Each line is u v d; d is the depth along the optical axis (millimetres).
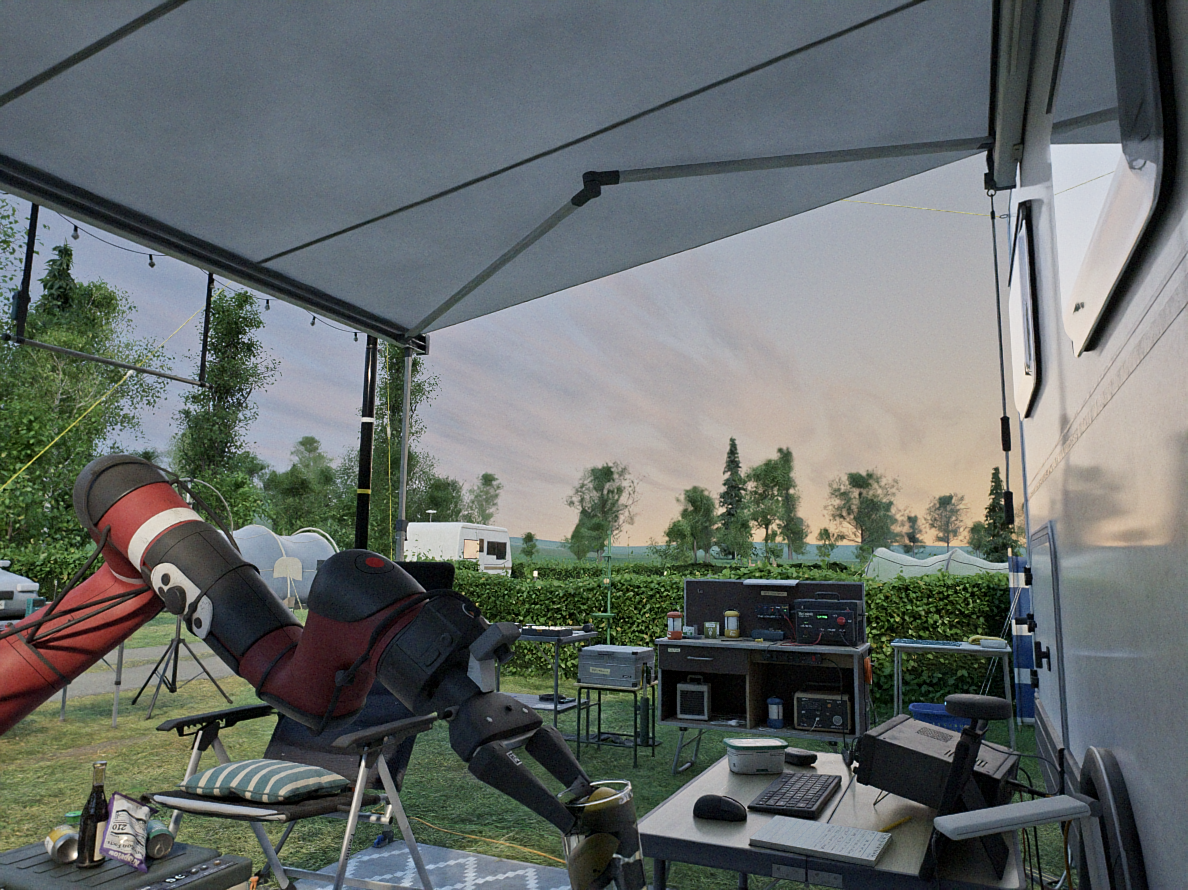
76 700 6712
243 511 27336
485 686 746
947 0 2101
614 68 2130
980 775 1468
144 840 1942
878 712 6605
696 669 4531
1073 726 2044
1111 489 1329
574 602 8007
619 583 7779
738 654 4450
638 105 2314
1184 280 837
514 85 2135
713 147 2570
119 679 5666
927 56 2310
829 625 4434
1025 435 3155
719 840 1388
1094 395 1451
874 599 6834
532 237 2829
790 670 4774
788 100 2399
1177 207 851
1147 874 1196
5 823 3584
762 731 4347
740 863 1344
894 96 2469
